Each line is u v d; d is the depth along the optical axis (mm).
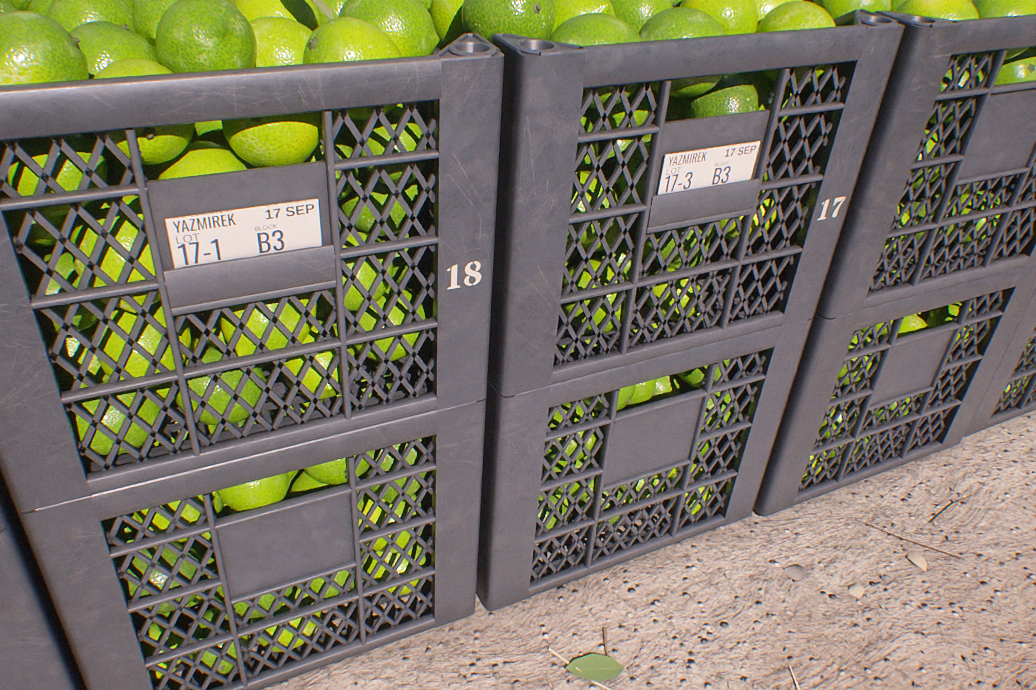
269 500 697
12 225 540
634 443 856
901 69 727
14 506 613
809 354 901
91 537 623
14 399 539
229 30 529
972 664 889
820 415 965
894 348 968
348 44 529
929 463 1147
